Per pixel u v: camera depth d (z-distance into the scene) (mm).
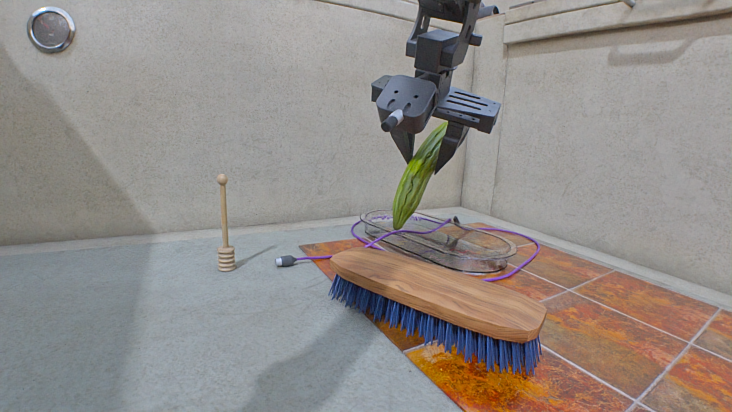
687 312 294
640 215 434
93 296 289
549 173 565
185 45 448
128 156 445
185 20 439
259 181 545
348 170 616
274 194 561
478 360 230
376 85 395
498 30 630
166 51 438
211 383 203
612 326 277
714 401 181
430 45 322
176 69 450
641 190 431
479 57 681
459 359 238
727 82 328
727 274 340
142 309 279
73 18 370
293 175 570
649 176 420
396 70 616
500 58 634
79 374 191
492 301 239
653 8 375
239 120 508
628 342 251
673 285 367
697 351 232
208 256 410
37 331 225
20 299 264
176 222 496
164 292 313
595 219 496
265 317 286
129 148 443
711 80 342
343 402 197
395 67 614
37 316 244
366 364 234
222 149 506
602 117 474
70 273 328
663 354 232
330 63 555
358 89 590
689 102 366
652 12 377
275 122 535
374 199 656
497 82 647
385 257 316
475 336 239
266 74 511
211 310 290
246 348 243
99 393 179
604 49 457
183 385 198
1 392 164
